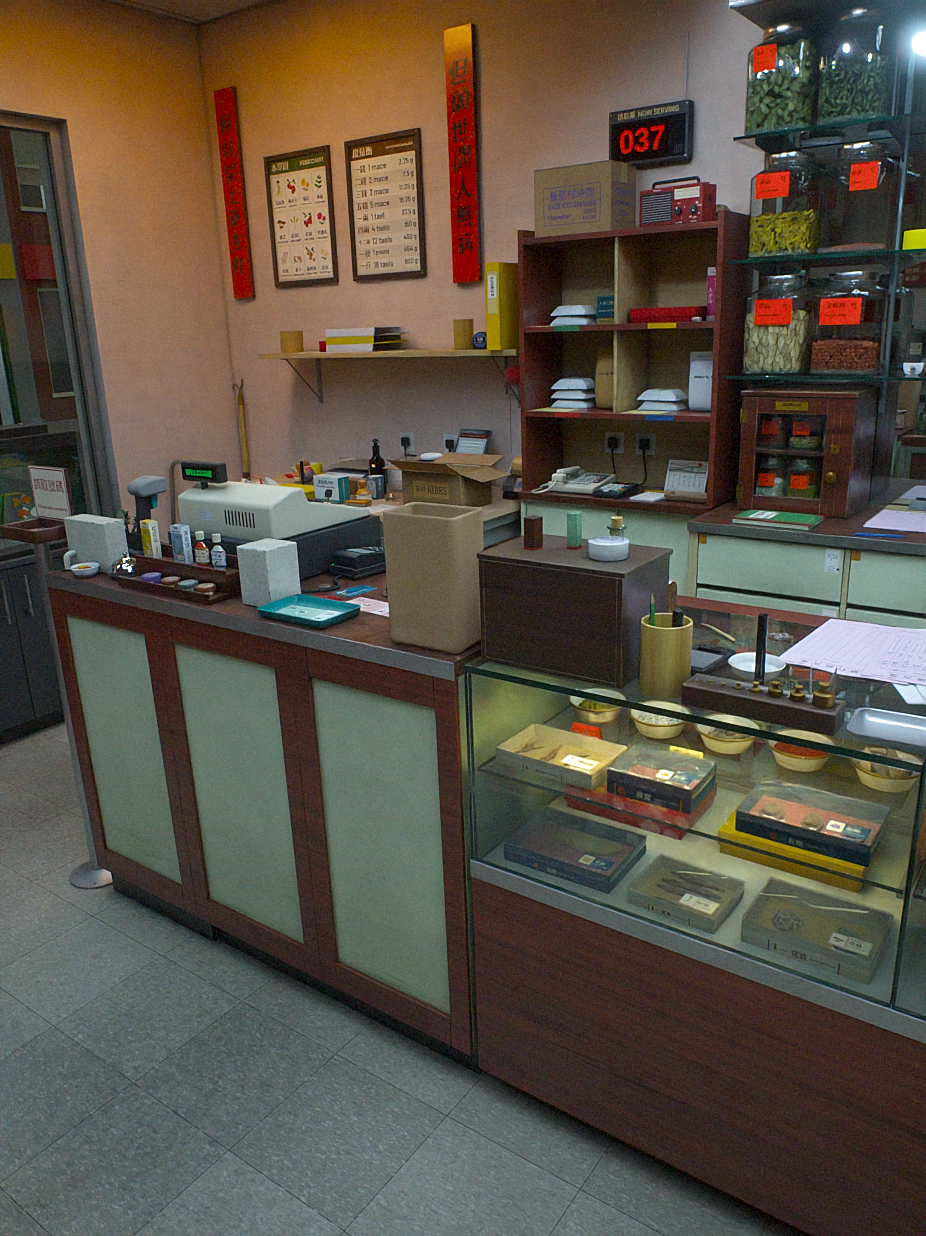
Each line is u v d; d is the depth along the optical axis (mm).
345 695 1834
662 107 3108
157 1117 1876
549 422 3609
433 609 1665
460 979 1845
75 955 2382
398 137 3777
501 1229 1617
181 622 2070
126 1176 1743
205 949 2391
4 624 3534
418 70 3653
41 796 3223
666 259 3275
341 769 1901
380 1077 1961
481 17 3441
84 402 4200
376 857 1912
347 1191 1700
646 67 3145
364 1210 1661
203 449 4653
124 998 2221
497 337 3455
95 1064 2019
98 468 4273
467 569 1651
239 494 2184
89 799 2542
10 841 2938
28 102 3686
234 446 4810
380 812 1867
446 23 3529
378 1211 1658
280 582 1982
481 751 1747
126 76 4009
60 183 3912
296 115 4060
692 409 3224
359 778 1876
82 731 2463
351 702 1829
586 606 1470
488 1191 1690
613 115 3211
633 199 3235
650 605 1465
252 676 1990
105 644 2300
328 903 2032
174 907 2489
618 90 3221
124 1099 1923
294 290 4339
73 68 3813
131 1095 1933
